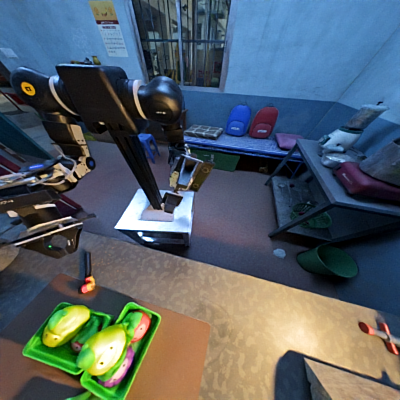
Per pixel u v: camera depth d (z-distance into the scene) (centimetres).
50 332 19.1
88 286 29.0
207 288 31.5
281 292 31.5
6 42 154.8
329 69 135.6
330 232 112.2
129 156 47.9
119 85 29.9
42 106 32.0
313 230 109.1
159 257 36.2
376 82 112.4
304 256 100.7
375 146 97.6
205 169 34.2
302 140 119.4
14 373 21.7
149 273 33.3
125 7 134.4
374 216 85.3
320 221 110.6
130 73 181.2
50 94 30.7
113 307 28.1
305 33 121.4
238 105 164.9
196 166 23.6
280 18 118.1
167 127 39.5
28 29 166.3
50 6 146.6
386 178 56.2
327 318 28.5
